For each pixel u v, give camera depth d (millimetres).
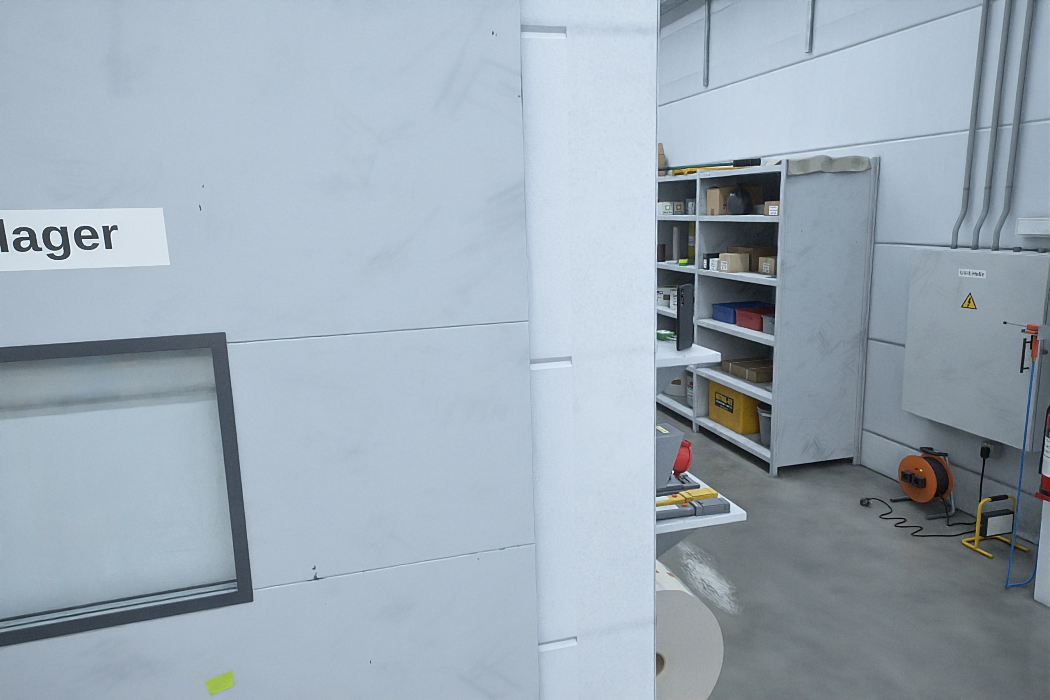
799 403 4824
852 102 4836
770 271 4989
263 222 1214
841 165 4553
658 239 6576
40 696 1252
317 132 1213
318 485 1317
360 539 1357
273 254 1227
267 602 1330
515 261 1345
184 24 1135
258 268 1225
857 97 4790
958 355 3958
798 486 4684
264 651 1345
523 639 1490
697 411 5810
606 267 1472
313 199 1229
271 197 1211
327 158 1224
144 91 1136
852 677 2835
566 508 1544
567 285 1456
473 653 1464
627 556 1606
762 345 5871
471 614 1448
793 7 5332
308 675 1376
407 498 1368
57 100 1108
